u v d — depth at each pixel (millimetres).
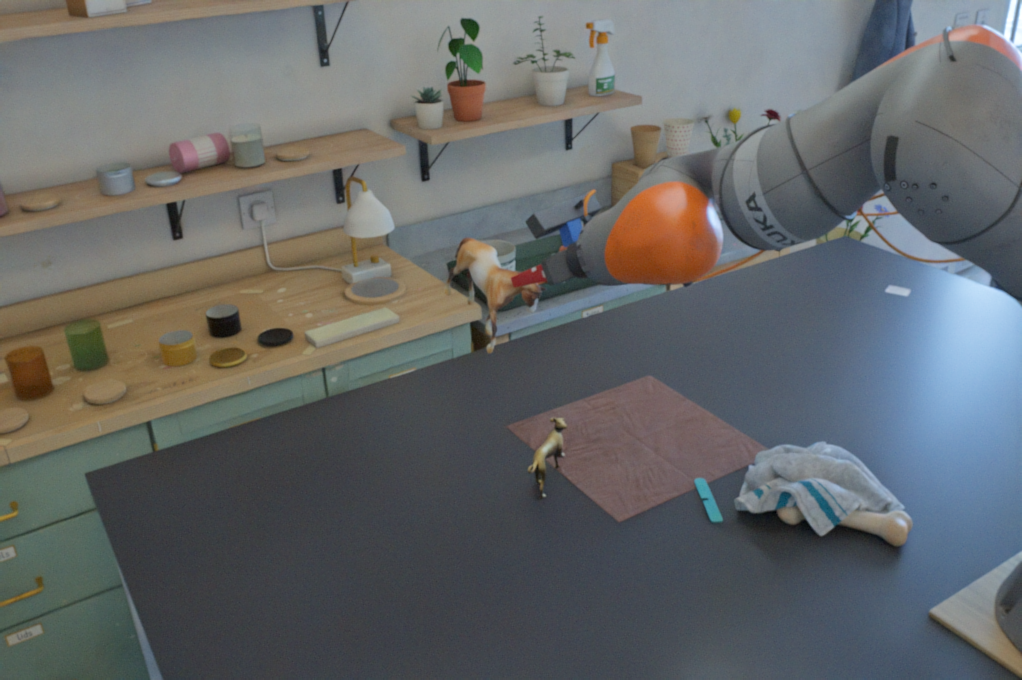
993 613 1207
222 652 1203
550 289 2280
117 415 1746
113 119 2034
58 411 1762
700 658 1169
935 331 1947
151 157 2109
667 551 1354
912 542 1352
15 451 1663
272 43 2165
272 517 1454
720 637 1200
